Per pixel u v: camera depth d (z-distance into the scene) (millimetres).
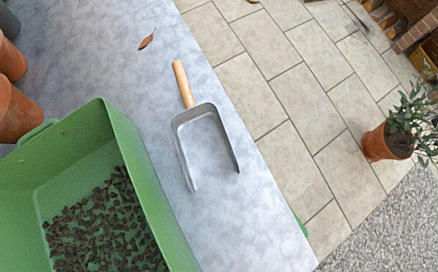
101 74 374
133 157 247
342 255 1118
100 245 281
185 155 337
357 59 1517
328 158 1280
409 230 1169
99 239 282
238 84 1389
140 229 301
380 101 1423
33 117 314
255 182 333
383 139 1063
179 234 279
